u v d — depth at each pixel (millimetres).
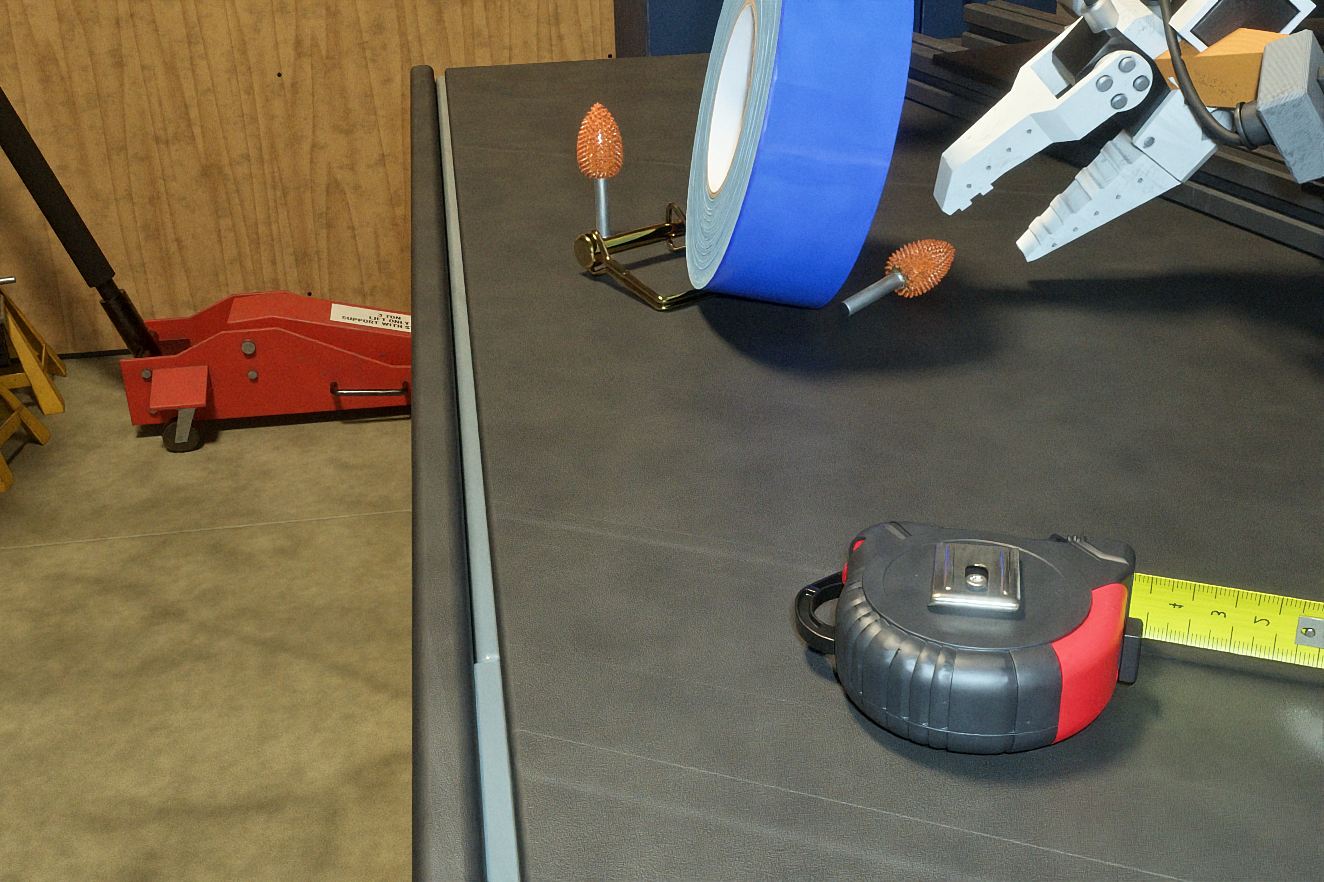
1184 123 575
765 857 324
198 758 1808
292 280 2916
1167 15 560
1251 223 675
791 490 472
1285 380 536
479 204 747
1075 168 775
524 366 565
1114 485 469
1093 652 345
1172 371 545
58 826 1706
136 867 1642
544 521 458
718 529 451
